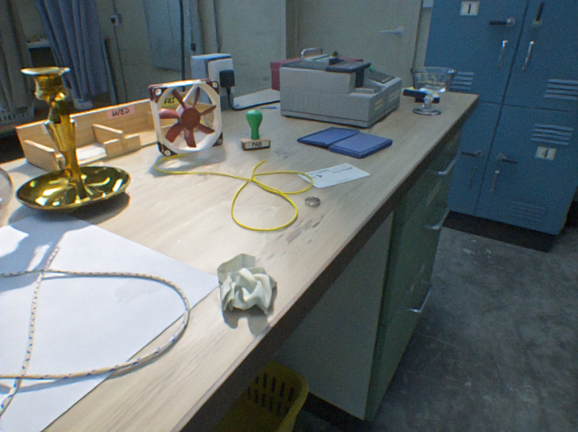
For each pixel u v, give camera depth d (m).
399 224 0.816
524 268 1.953
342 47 2.747
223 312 0.347
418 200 0.889
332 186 0.587
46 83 0.459
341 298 0.981
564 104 1.732
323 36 2.786
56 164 0.617
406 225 0.843
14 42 1.620
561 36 1.642
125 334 0.322
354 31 2.660
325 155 0.706
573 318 1.643
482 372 1.401
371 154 0.707
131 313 0.344
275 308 0.352
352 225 0.484
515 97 1.817
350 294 0.960
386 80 0.953
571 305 1.714
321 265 0.410
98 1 3.589
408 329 1.304
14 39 1.617
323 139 0.760
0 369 0.291
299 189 0.577
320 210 0.518
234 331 0.327
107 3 3.540
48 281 0.383
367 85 0.896
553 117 1.772
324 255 0.426
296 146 0.750
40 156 0.628
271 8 2.741
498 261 2.005
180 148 0.722
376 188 0.581
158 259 0.416
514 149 1.907
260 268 0.383
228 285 0.347
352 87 0.845
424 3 2.202
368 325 0.971
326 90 0.858
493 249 2.103
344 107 0.854
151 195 0.557
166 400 0.270
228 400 0.296
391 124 0.888
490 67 1.820
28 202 0.507
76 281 0.383
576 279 1.876
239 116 0.946
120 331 0.325
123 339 0.317
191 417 0.259
